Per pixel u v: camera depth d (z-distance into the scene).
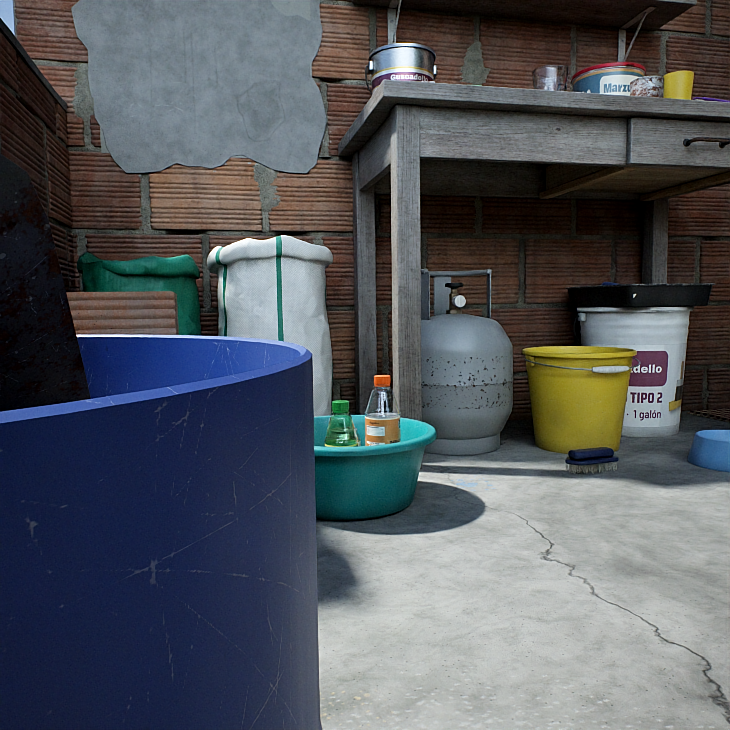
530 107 1.438
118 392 0.381
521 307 2.065
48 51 1.699
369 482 1.106
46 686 0.101
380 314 1.959
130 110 1.749
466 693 0.625
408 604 0.812
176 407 0.122
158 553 0.119
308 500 0.196
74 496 0.103
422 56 1.657
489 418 1.590
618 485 1.331
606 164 1.529
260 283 1.575
